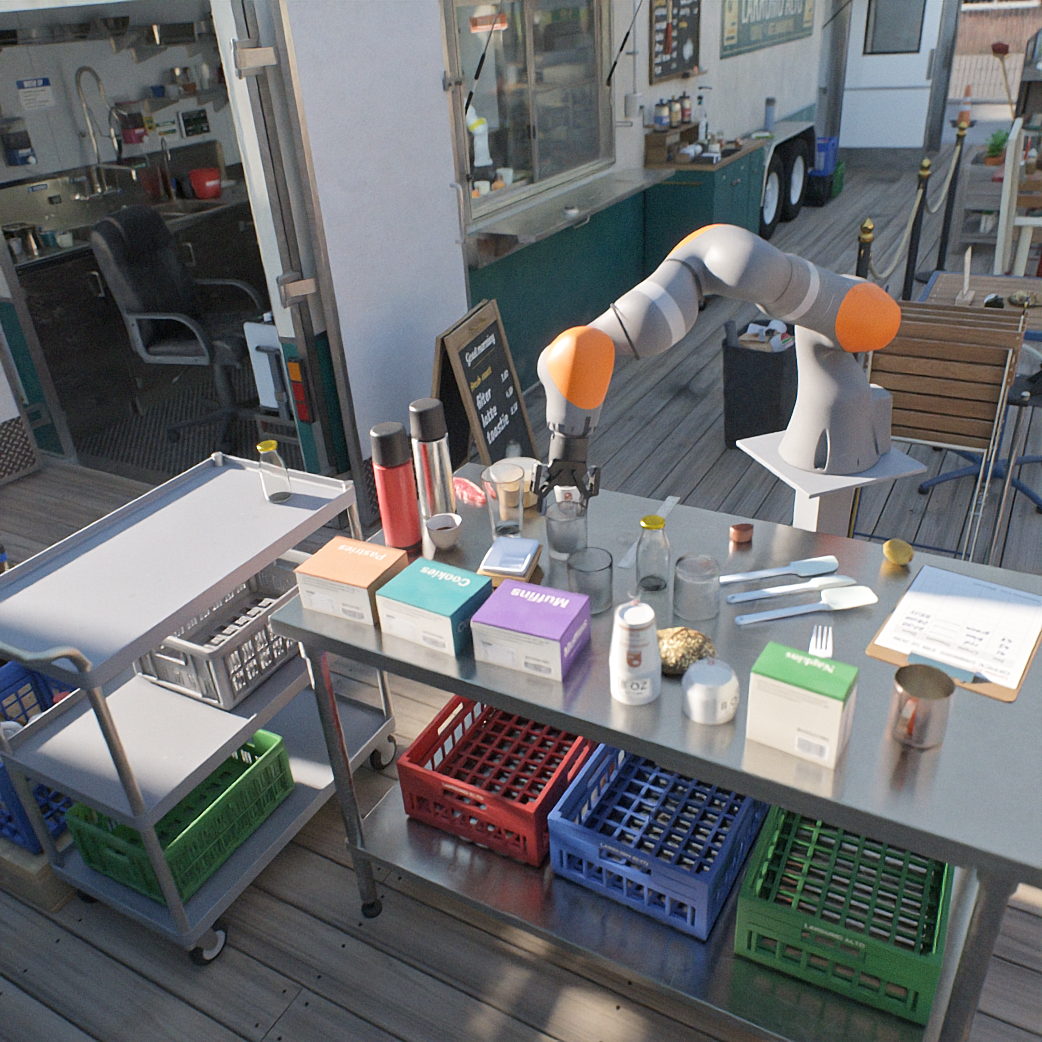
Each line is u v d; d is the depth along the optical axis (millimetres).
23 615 1787
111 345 4680
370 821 2076
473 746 2237
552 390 1758
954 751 1323
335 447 3601
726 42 6432
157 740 1968
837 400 2160
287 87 2920
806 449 2229
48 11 4678
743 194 5987
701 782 2120
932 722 1304
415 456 1924
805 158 7875
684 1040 1846
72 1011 1976
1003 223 4448
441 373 3261
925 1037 1586
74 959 2085
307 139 2998
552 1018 1901
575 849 1842
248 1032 1912
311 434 3555
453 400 3474
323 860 2288
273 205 3118
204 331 4492
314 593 1702
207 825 2037
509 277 4502
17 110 4638
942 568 1726
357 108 3150
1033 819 1210
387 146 3310
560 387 1741
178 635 2238
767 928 1663
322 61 2979
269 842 2154
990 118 12497
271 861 2294
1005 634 1539
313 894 2202
